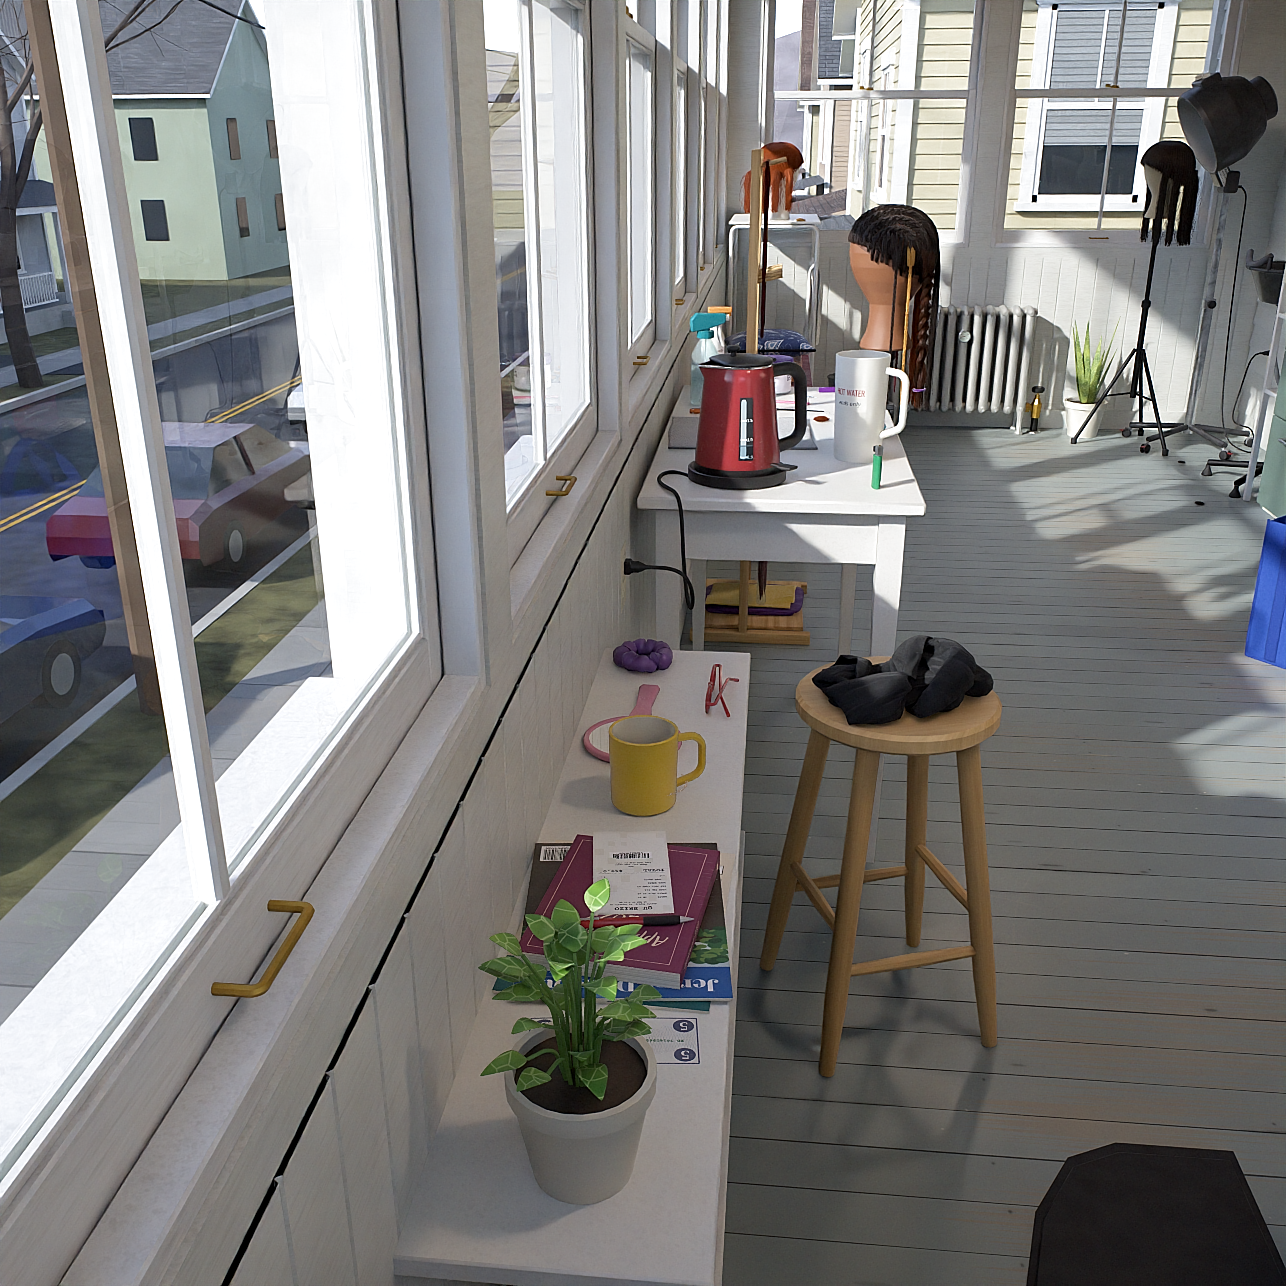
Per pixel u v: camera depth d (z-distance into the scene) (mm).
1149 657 3420
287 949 704
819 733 1915
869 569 4134
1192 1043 1957
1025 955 2171
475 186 1028
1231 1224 1618
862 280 2764
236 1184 616
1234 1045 1953
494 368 1122
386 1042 849
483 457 1092
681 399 3014
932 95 5712
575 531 1630
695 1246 890
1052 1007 2040
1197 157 5450
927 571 4112
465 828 1057
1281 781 2755
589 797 1501
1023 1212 1650
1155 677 3292
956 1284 1547
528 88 1478
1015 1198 1672
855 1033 1983
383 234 951
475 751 1101
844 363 2349
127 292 571
